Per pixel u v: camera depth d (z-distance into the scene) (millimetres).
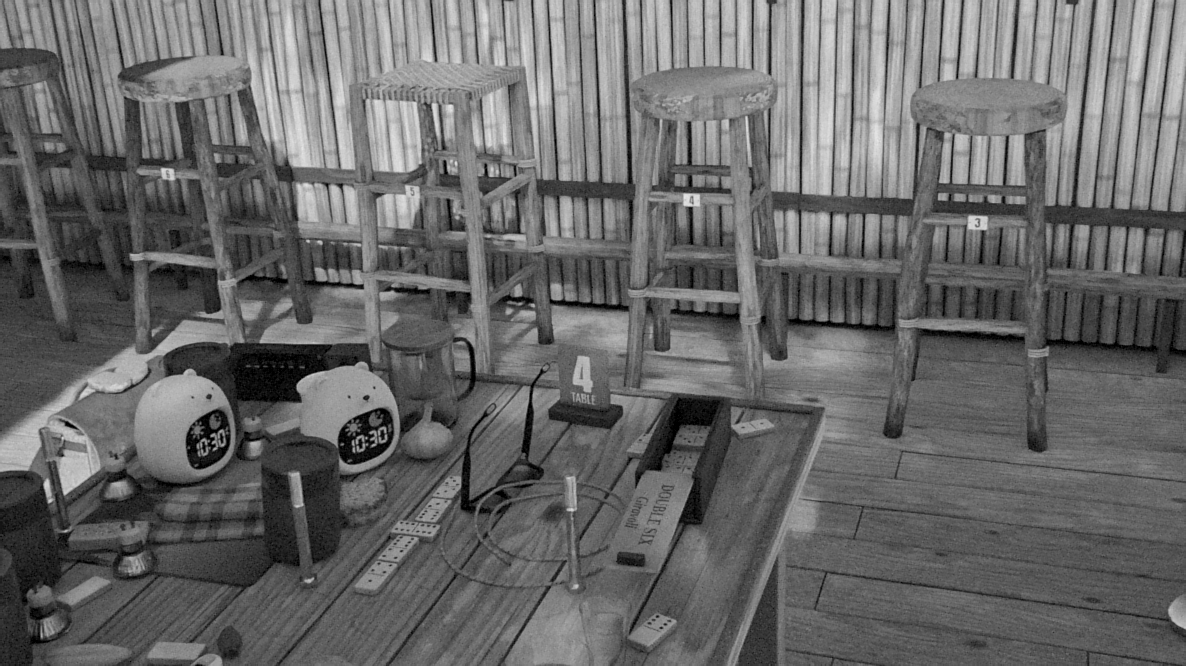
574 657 1350
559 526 1581
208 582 1505
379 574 1486
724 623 1394
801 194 3847
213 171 3773
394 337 1783
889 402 3330
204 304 4316
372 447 1713
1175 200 3561
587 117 3971
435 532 1563
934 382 3634
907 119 3692
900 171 3755
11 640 1330
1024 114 3025
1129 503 3029
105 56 4403
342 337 4090
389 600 1456
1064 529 2943
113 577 1523
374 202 3652
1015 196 3361
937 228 3773
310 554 1477
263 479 1494
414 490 1674
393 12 4036
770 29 3753
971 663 2527
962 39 3583
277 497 1487
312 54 4169
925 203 3172
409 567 1514
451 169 4165
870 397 3567
